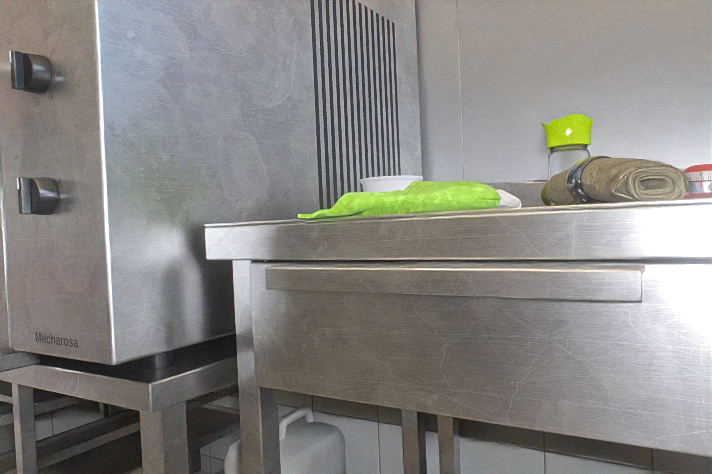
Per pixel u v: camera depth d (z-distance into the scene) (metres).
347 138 1.009
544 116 1.146
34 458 0.912
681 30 1.012
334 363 0.602
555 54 1.129
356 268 0.543
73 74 0.620
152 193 0.653
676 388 0.432
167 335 0.666
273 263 0.643
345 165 1.002
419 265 0.535
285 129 0.862
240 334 0.710
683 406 0.430
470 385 0.521
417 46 1.290
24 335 0.698
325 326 0.607
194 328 0.701
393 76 1.165
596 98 1.092
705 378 0.421
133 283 0.628
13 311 0.710
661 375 0.437
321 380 0.613
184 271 0.690
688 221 0.418
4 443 1.694
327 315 0.605
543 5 1.138
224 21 0.758
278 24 0.854
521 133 1.172
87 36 0.603
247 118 0.791
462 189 0.585
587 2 1.094
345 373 0.595
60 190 0.643
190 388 0.693
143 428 0.684
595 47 1.089
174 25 0.686
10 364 0.720
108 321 0.606
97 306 0.614
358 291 0.542
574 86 1.113
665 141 1.033
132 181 0.631
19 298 0.701
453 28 1.242
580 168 0.552
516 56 1.171
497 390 0.507
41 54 0.651
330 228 0.590
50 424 1.812
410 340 0.552
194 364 0.727
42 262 0.669
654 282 0.437
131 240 0.628
